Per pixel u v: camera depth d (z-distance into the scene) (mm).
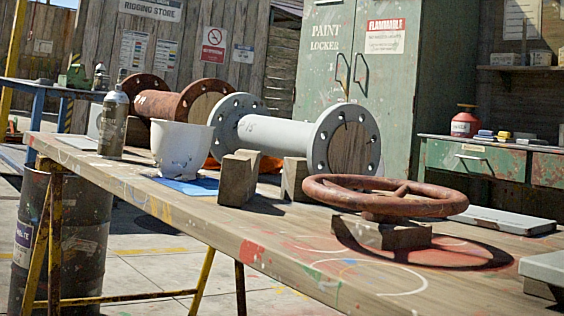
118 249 3229
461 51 3233
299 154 1196
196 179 1260
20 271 2030
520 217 1066
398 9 3174
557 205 2790
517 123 3014
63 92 4135
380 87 3171
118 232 3609
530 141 2481
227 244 824
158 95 1767
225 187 1005
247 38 8376
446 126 3109
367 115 1178
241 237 801
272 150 1274
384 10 3257
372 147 1181
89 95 4251
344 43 3466
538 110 2933
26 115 12056
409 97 2997
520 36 3095
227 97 1427
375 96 3187
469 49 3281
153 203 1025
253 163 1108
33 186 2077
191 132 1225
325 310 2617
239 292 1794
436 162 2679
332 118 1121
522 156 2343
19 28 6785
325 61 3570
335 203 780
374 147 1185
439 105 3083
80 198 2084
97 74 4401
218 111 1405
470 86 3265
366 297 605
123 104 1452
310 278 678
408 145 2940
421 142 2786
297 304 2664
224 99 1423
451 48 3179
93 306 2105
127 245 3338
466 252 809
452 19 3202
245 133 1354
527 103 2991
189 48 7798
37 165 1570
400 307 568
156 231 3755
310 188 824
